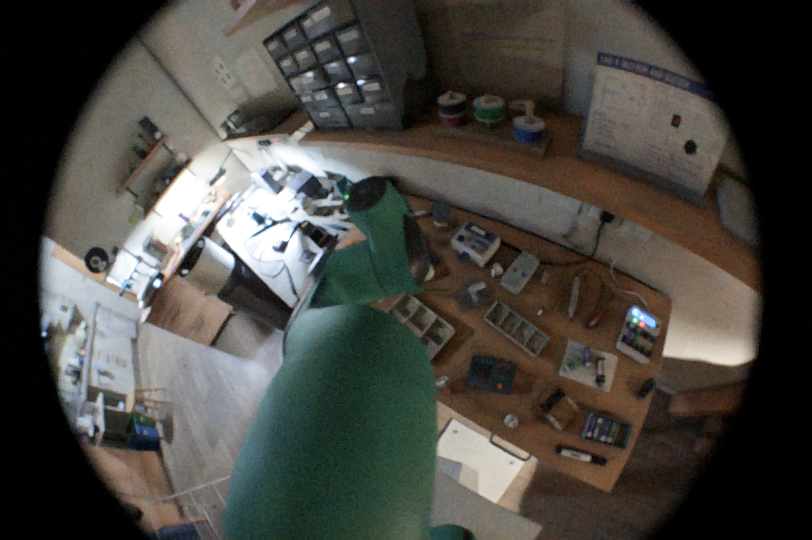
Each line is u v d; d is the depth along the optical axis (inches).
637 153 8.74
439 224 29.46
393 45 11.77
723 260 5.63
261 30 18.40
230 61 26.03
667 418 28.14
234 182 76.90
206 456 54.54
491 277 25.95
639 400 14.87
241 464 2.77
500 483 35.34
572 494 29.48
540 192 21.66
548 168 11.09
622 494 25.05
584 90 10.93
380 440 3.31
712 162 5.66
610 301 20.22
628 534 19.55
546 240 26.83
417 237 13.40
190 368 75.05
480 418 19.70
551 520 28.12
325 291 11.88
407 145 15.48
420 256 13.14
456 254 28.61
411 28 11.87
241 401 61.21
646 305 18.18
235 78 30.17
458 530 15.36
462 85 16.42
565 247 25.45
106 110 28.95
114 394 61.59
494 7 9.32
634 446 28.97
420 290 20.78
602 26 6.63
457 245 26.79
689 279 14.55
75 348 63.82
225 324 78.57
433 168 28.72
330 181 45.88
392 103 14.54
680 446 23.74
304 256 37.43
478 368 21.27
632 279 20.99
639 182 8.93
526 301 23.50
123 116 34.32
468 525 15.86
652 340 16.05
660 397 30.92
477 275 26.57
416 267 13.02
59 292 61.68
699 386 21.94
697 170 6.56
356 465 2.84
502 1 8.69
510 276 24.33
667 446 25.35
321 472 2.62
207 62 28.19
